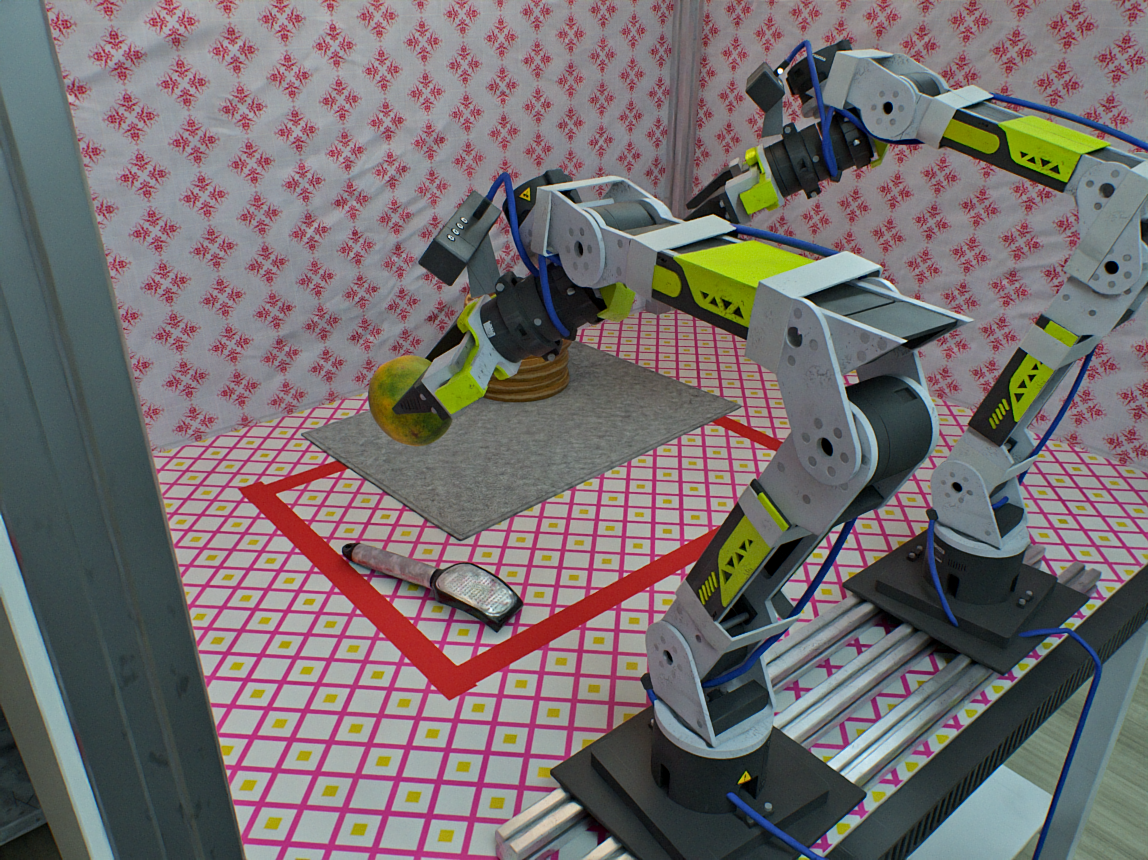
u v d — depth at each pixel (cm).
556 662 94.9
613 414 146.2
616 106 167.0
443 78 142.7
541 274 69.9
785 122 160.8
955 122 82.3
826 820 73.4
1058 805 152.9
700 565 64.0
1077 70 123.4
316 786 80.5
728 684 74.4
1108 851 175.7
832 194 157.7
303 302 140.8
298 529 116.7
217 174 125.9
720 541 61.4
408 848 75.0
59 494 25.4
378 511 120.7
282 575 108.0
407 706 89.2
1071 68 123.9
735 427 143.3
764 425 144.1
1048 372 83.3
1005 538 93.8
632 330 180.9
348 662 94.7
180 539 114.5
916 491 126.4
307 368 145.2
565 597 104.6
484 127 150.6
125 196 119.5
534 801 79.2
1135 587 107.8
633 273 61.3
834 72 88.7
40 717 28.6
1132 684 138.2
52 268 23.3
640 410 147.6
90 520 27.1
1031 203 132.9
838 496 51.8
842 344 48.6
